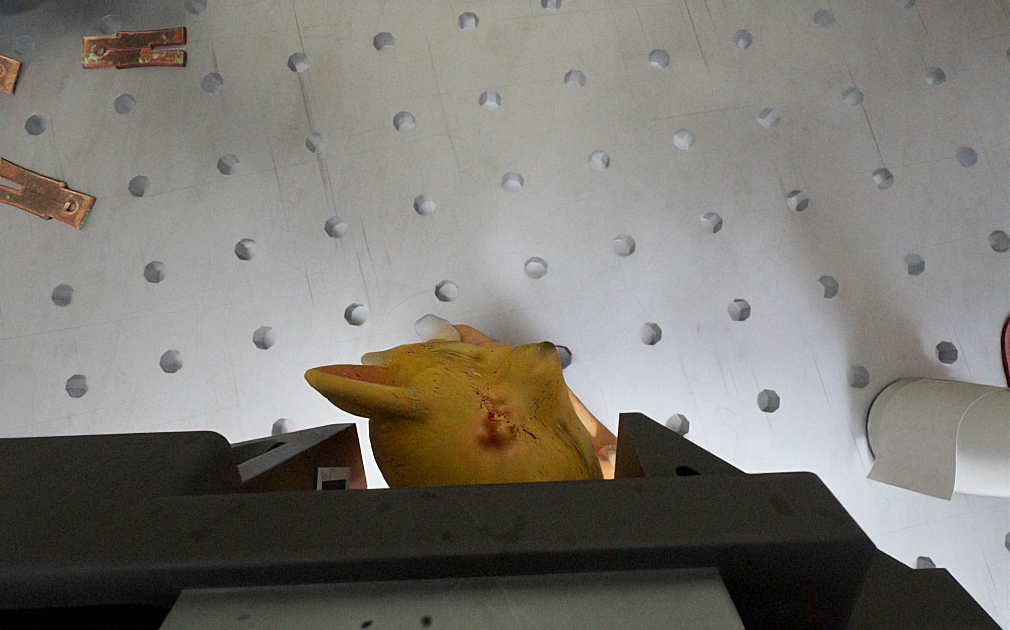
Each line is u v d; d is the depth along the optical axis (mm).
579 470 89
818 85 288
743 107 286
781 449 263
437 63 289
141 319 270
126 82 287
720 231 277
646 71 289
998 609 254
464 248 276
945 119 286
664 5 294
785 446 263
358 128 284
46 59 288
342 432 88
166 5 293
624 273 274
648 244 276
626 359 268
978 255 276
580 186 280
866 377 270
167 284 273
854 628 56
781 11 293
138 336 269
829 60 290
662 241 276
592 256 275
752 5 294
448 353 103
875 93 287
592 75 288
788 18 293
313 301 272
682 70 289
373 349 269
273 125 284
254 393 266
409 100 286
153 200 278
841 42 291
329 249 275
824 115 286
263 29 291
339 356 268
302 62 299
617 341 270
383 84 287
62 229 276
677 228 277
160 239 276
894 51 291
